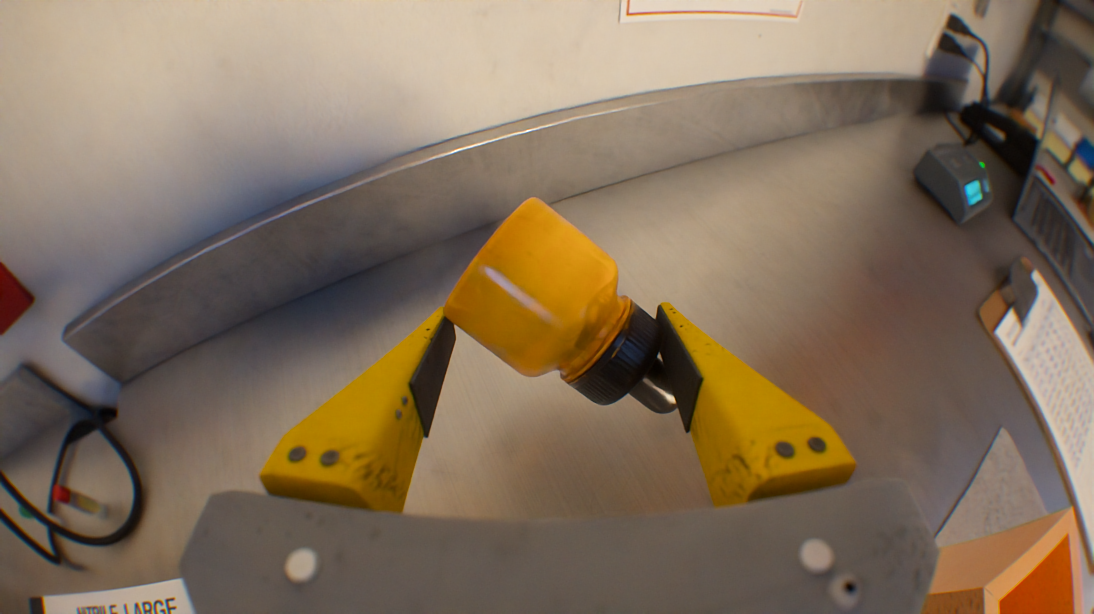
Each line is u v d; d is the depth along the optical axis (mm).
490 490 182
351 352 226
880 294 248
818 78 318
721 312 240
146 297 179
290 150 193
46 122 82
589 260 115
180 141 150
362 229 236
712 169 328
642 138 285
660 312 137
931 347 220
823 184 322
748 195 308
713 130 311
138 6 87
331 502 69
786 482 67
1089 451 133
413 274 261
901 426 189
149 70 113
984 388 196
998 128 421
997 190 357
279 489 68
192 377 212
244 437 191
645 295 248
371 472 73
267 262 216
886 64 367
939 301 243
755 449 73
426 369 110
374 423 82
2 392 114
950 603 62
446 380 216
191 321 212
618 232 280
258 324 238
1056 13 327
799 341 227
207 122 153
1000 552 68
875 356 218
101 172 127
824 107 351
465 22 186
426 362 110
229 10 120
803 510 55
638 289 251
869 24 299
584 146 268
